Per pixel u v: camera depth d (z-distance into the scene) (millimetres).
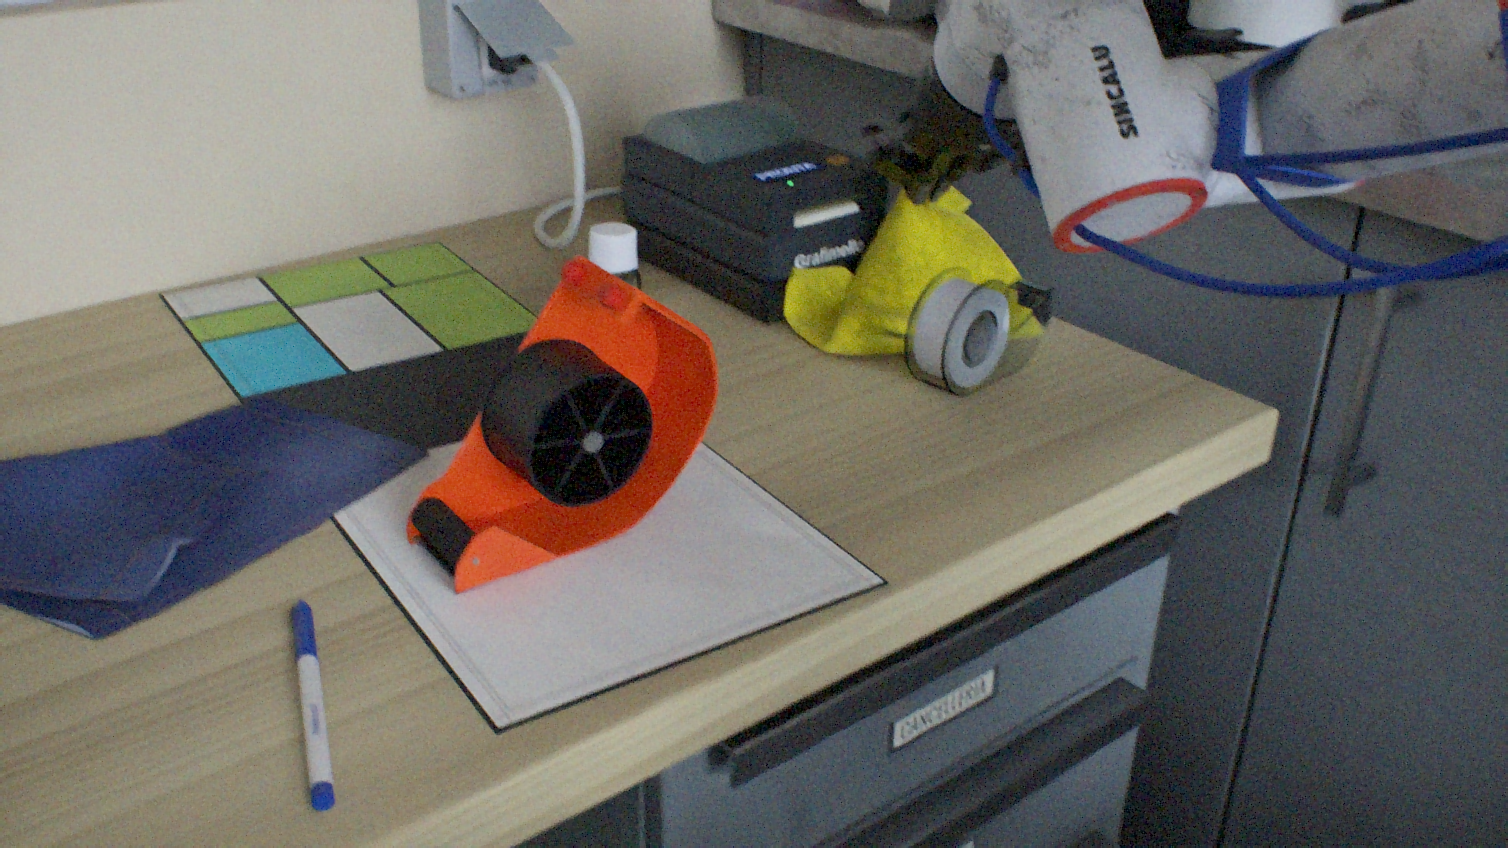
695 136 1064
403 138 1171
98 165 1027
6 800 592
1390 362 933
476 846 612
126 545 749
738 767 707
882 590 743
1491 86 586
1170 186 690
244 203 1106
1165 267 659
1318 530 1011
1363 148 623
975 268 1034
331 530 784
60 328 1016
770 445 882
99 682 662
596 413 750
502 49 1072
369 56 1127
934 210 1028
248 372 955
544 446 732
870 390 953
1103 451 883
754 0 1270
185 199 1076
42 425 886
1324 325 963
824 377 970
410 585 735
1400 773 1013
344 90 1124
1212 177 723
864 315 991
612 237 945
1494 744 950
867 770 831
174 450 844
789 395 944
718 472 847
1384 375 939
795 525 795
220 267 1113
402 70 1149
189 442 858
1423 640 970
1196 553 1102
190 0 1026
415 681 668
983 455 876
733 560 762
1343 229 933
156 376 950
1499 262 541
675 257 1110
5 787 599
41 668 671
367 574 746
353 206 1165
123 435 876
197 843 573
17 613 709
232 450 857
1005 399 945
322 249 1162
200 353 984
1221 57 736
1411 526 954
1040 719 942
